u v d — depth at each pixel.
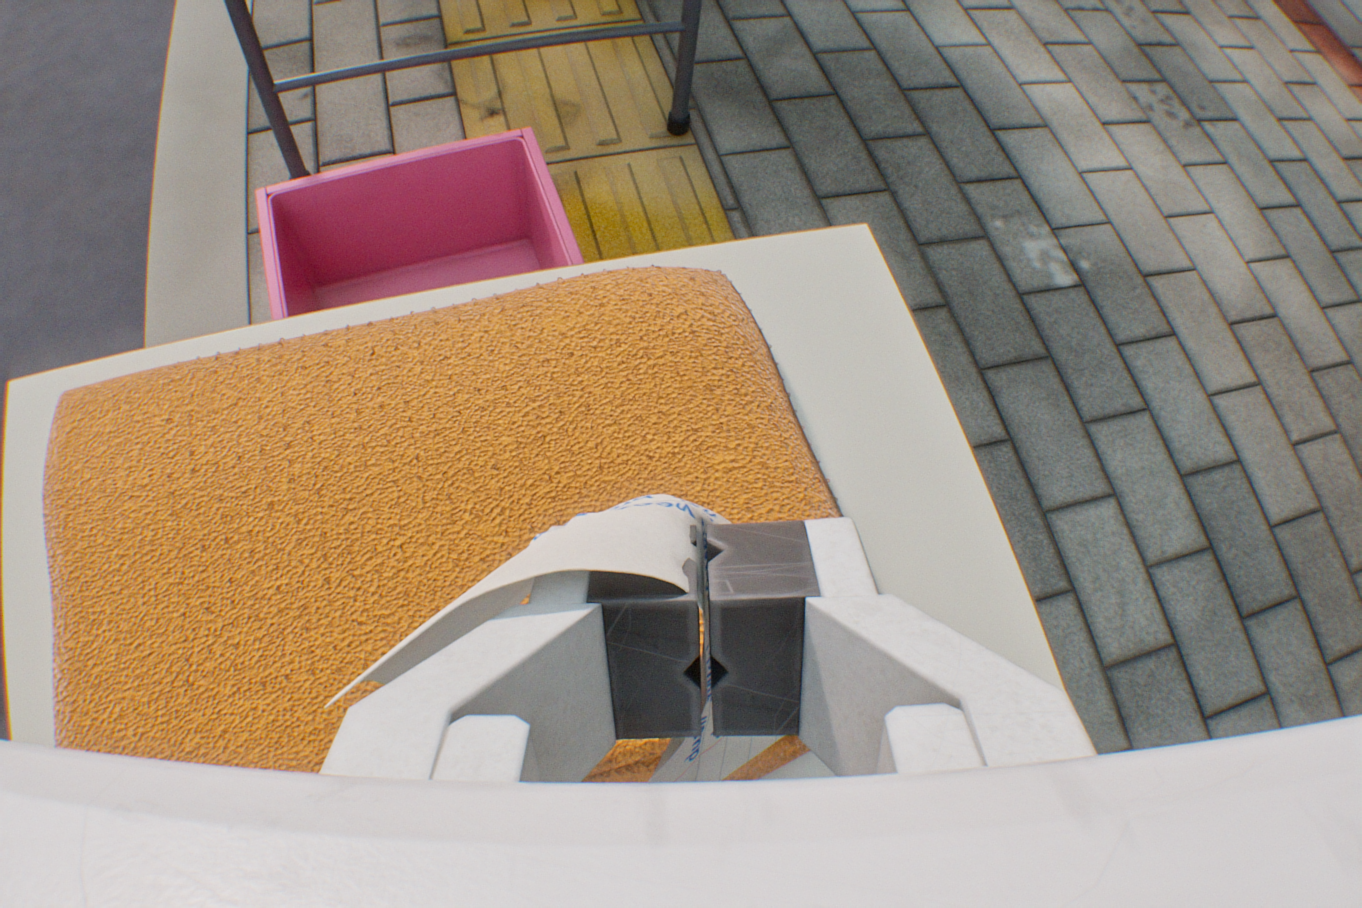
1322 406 1.125
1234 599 0.997
